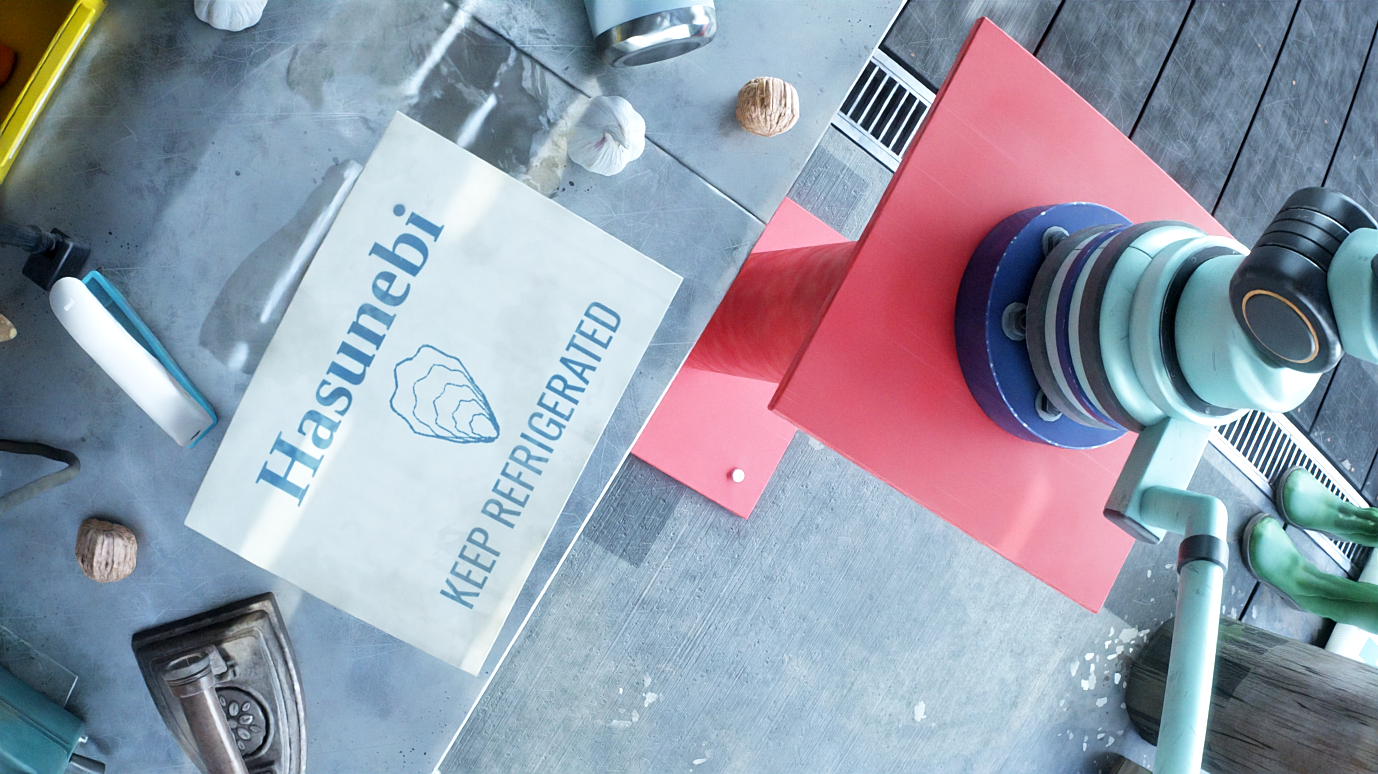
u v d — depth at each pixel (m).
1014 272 0.770
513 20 0.735
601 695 1.691
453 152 0.654
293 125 0.696
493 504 0.672
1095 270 0.686
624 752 1.707
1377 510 1.986
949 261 0.805
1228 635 1.860
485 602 0.673
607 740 1.698
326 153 0.704
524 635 1.652
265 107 0.690
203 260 0.684
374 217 0.642
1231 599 2.061
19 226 0.525
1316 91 2.075
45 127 0.644
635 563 1.696
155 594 0.684
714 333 1.378
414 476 0.657
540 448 0.679
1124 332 0.664
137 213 0.669
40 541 0.658
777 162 0.795
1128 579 1.973
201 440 0.690
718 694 1.747
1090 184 0.839
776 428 1.735
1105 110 1.905
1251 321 0.551
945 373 0.809
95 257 0.661
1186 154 1.966
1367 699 1.485
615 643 1.693
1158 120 1.943
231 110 0.683
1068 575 0.852
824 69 0.802
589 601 1.678
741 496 1.724
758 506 1.748
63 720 0.643
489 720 1.642
